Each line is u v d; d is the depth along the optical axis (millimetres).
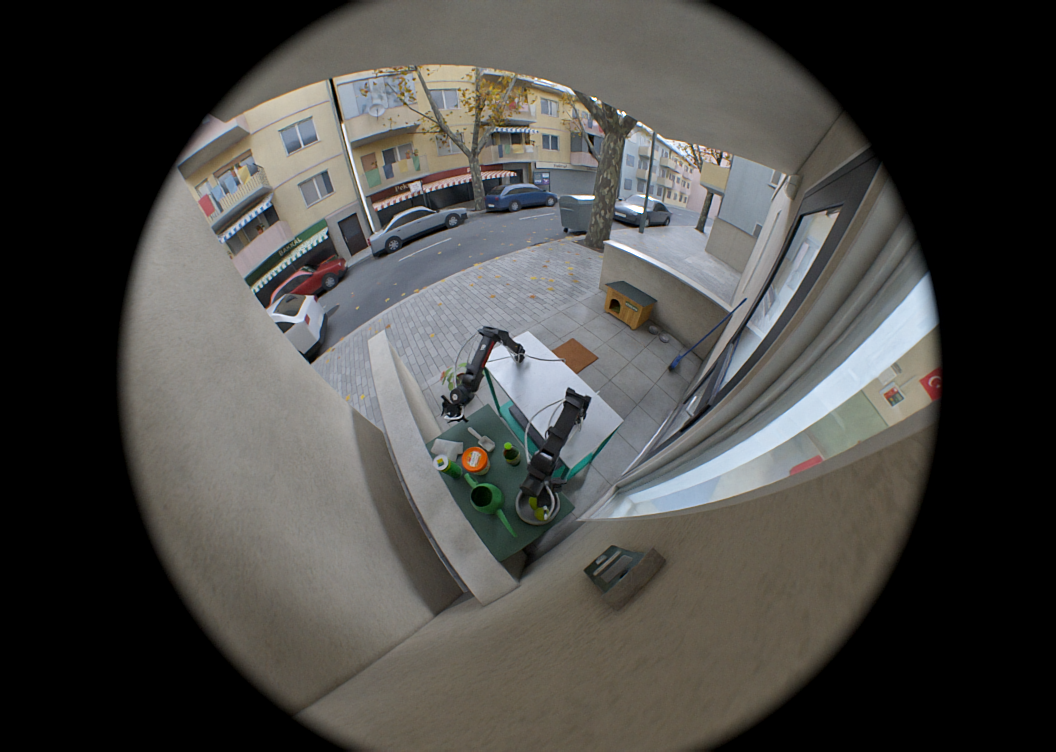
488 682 95
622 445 1787
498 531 748
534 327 2766
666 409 1960
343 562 450
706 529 186
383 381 1264
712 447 531
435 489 862
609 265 2876
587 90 499
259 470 311
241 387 341
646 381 2186
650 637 85
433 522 763
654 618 109
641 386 2151
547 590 411
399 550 890
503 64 276
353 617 268
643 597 160
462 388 866
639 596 168
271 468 378
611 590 191
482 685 90
